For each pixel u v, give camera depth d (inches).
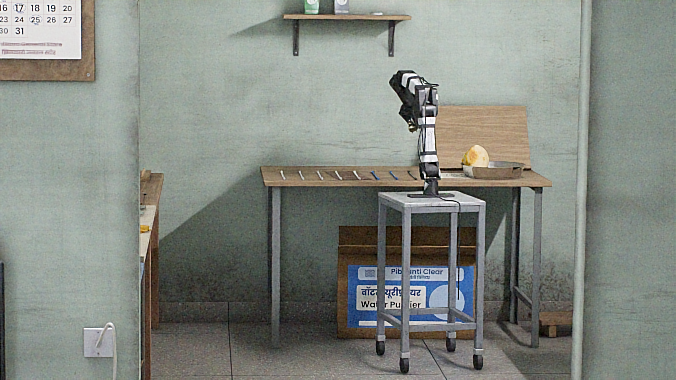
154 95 331.08
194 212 334.32
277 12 330.99
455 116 332.90
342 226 332.48
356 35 332.63
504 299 340.97
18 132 161.24
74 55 159.95
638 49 164.74
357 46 332.89
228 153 333.43
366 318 322.59
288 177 313.96
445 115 332.84
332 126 334.39
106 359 164.34
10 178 161.70
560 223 340.05
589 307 167.32
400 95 308.89
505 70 335.64
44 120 161.28
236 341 319.27
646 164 166.09
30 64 160.15
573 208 339.89
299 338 322.57
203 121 332.36
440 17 333.44
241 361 302.56
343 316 322.53
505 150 330.57
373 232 331.88
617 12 164.15
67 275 163.12
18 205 162.04
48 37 159.58
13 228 162.24
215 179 333.85
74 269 163.11
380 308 307.58
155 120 331.65
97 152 162.00
